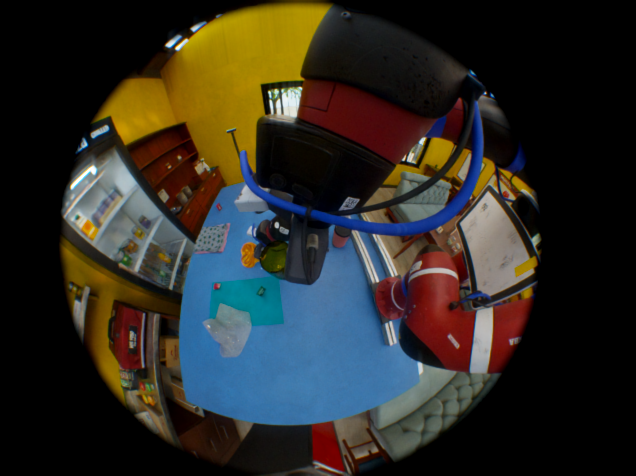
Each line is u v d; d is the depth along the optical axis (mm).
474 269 99
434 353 77
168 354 370
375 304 486
